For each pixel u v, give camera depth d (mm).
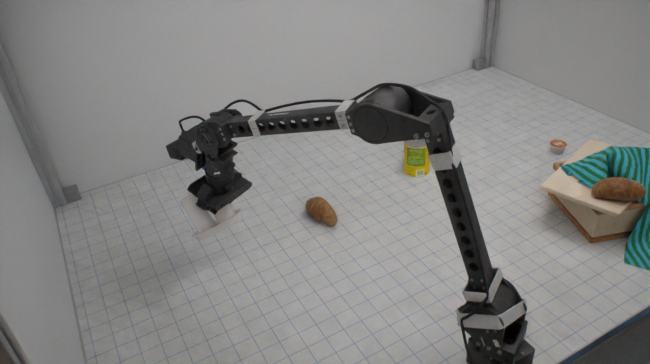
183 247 1383
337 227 1403
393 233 1367
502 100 1929
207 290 1248
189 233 1429
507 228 1349
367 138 848
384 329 1115
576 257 1246
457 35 2067
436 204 1453
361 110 826
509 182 1511
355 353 1071
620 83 1704
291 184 1585
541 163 1577
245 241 1384
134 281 1291
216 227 1239
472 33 2100
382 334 1105
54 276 1124
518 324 973
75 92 1492
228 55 1659
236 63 1684
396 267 1264
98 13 1428
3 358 443
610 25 1669
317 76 1849
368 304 1175
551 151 1620
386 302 1176
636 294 1140
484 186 1504
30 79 1422
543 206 1411
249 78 1729
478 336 943
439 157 822
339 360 1060
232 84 1710
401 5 1880
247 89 1744
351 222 1416
